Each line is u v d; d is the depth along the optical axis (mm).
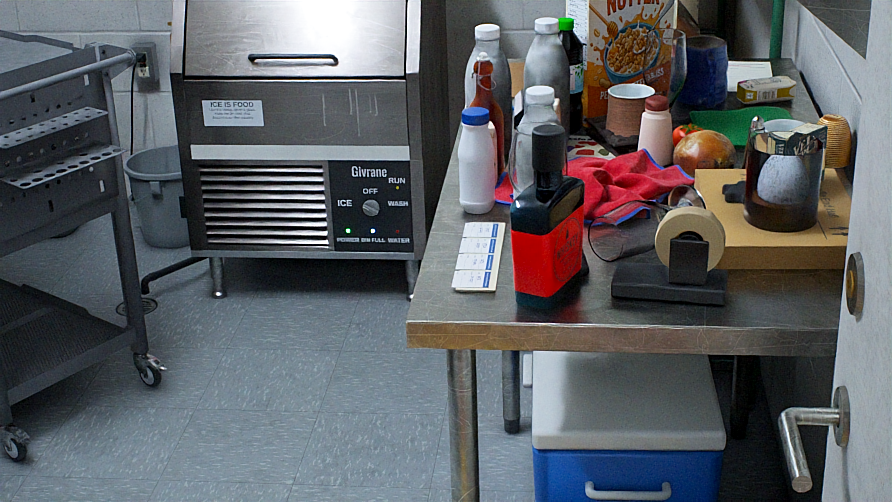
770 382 3159
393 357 3463
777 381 3044
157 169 4249
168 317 3712
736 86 2594
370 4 3465
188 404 3279
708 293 1746
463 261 1890
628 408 2486
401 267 3962
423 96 3526
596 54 2355
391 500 2884
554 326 1723
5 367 3194
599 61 2364
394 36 3451
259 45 3486
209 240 3694
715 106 2490
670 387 2550
